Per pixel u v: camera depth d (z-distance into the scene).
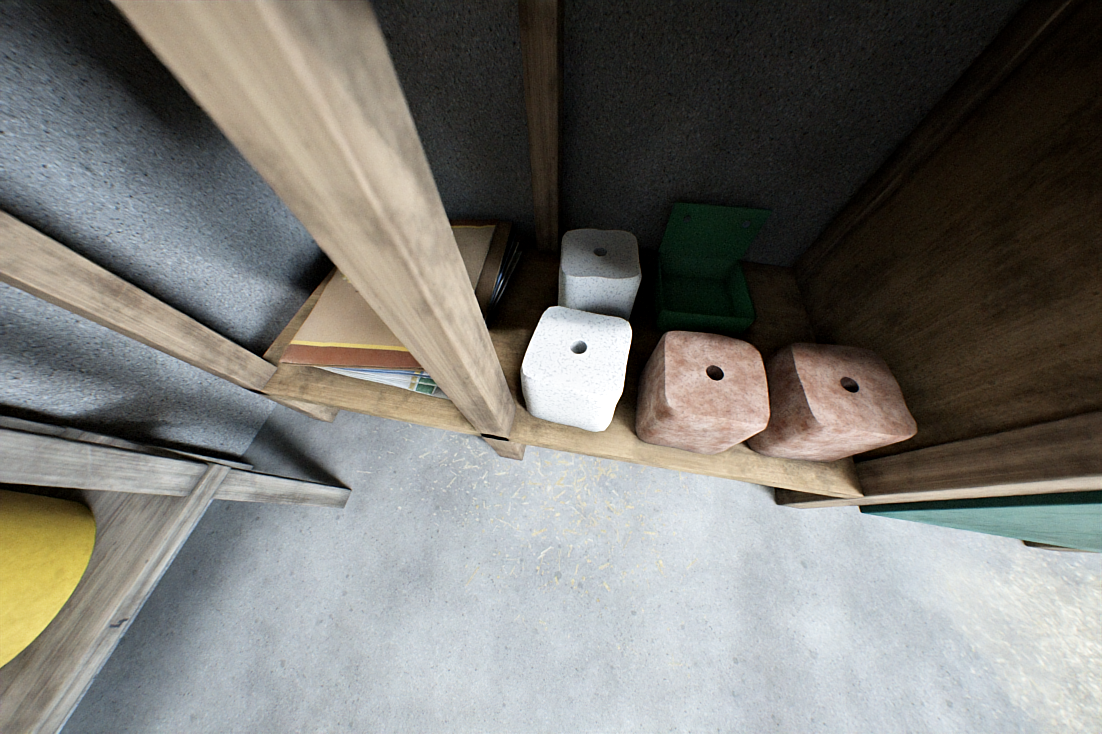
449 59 0.450
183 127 0.479
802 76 0.394
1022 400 0.274
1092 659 0.446
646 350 0.545
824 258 0.565
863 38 0.352
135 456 0.286
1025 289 0.283
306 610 0.516
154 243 0.471
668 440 0.423
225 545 0.571
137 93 0.422
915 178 0.408
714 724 0.432
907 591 0.505
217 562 0.556
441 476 0.635
